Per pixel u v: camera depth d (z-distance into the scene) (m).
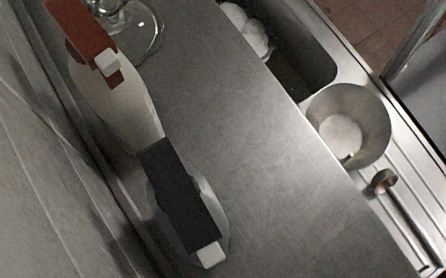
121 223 0.453
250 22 1.502
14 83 0.329
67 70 0.616
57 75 0.571
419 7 2.386
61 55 0.624
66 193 0.292
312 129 0.586
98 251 0.278
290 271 0.529
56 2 0.343
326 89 1.153
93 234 0.295
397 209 1.144
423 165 1.180
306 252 0.536
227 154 0.576
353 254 0.534
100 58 0.325
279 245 0.540
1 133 0.221
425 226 1.127
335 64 1.285
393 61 1.320
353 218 0.548
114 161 0.575
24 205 0.192
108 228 0.364
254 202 0.557
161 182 0.296
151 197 0.390
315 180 0.565
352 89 1.162
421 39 1.159
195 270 0.531
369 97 1.155
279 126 0.587
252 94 0.602
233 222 0.549
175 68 0.615
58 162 0.328
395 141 1.202
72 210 0.279
